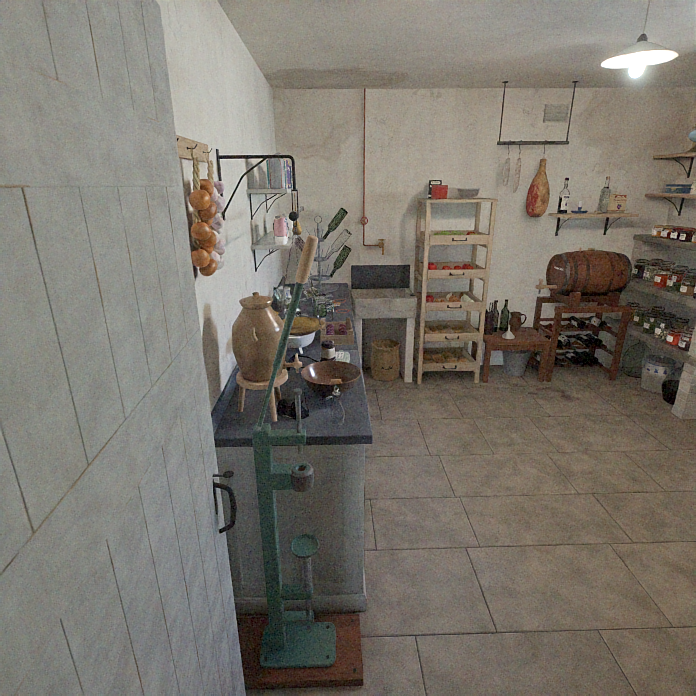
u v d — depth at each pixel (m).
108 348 0.588
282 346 1.296
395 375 4.142
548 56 2.746
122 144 0.645
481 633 1.816
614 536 2.300
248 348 1.606
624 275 3.799
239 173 2.262
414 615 1.890
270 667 1.643
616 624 1.842
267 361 1.634
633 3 1.942
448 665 1.692
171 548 0.806
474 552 2.209
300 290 1.244
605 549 2.219
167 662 0.769
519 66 2.975
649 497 2.581
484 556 2.184
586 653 1.730
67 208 0.500
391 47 2.534
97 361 0.558
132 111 0.684
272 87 3.539
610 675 1.652
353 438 1.628
